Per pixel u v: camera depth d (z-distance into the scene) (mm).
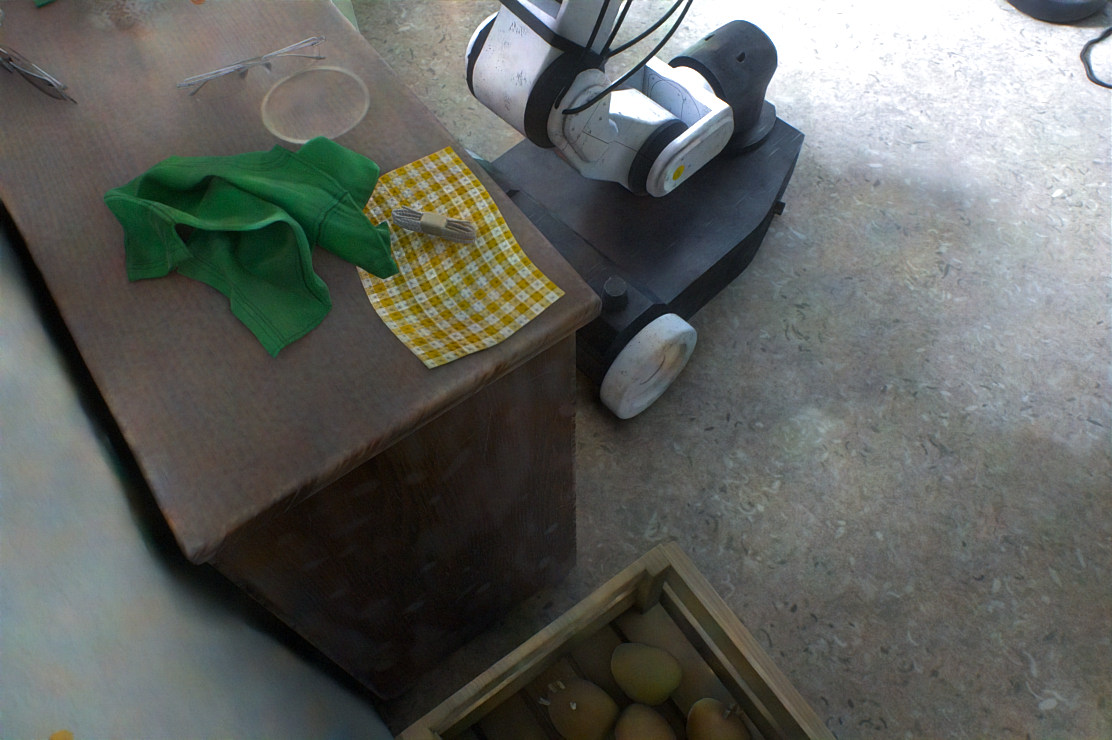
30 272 793
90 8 881
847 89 1921
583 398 1548
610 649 886
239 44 849
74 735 331
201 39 854
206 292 700
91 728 348
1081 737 1252
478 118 1901
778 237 1719
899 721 1268
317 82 820
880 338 1597
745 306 1639
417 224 716
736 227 1519
